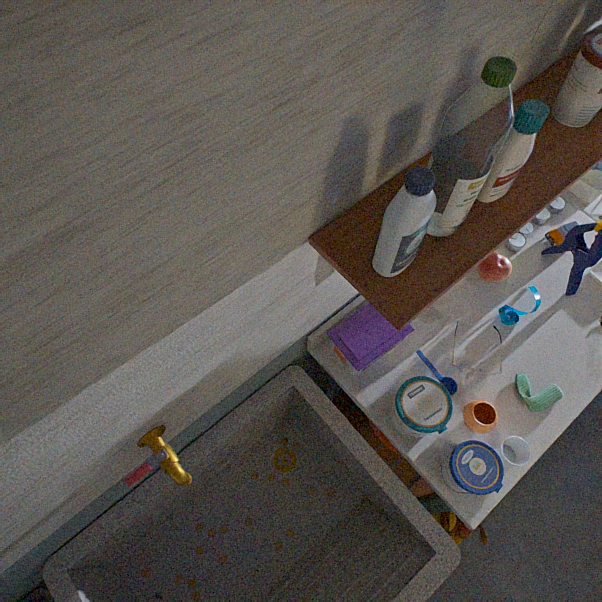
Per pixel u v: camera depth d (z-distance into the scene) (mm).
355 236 737
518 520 1766
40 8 279
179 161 443
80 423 676
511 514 1776
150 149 409
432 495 1259
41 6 279
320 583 1123
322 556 1202
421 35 561
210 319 719
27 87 306
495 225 744
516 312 1198
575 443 1895
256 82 437
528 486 1821
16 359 486
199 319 695
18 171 342
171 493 1115
